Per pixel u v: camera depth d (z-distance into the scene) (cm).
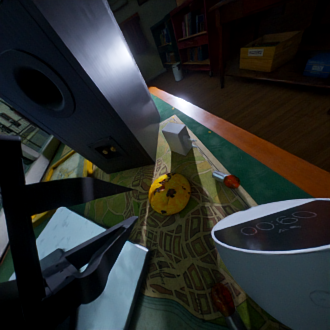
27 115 19.9
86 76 14.8
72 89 16.2
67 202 7.5
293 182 16.0
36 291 6.0
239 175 19.6
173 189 20.1
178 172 25.2
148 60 293.4
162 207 19.8
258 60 105.0
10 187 5.9
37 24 11.1
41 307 6.2
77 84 15.6
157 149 32.6
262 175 18.1
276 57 94.1
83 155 28.5
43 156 66.5
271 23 218.2
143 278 16.5
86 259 10.6
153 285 15.6
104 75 17.6
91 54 15.8
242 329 9.9
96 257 8.9
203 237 16.6
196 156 25.7
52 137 81.6
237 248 7.9
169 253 17.1
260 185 17.4
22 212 6.3
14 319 13.7
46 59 13.4
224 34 145.6
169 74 285.3
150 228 20.5
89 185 9.0
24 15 10.6
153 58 294.6
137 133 24.0
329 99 81.8
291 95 98.2
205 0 118.8
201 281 14.0
